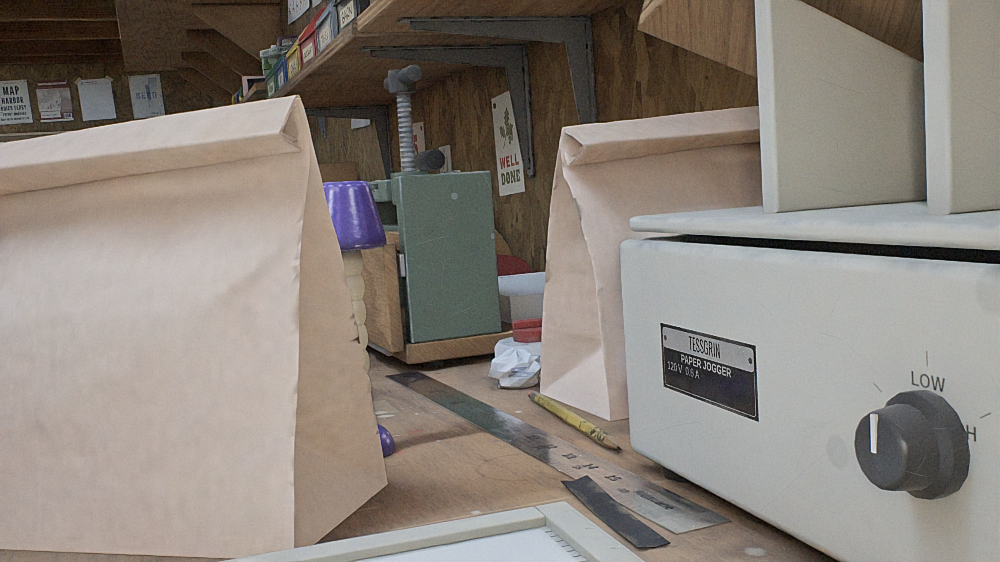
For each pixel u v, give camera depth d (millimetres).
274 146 446
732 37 495
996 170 345
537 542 410
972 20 337
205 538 444
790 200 441
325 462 507
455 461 574
